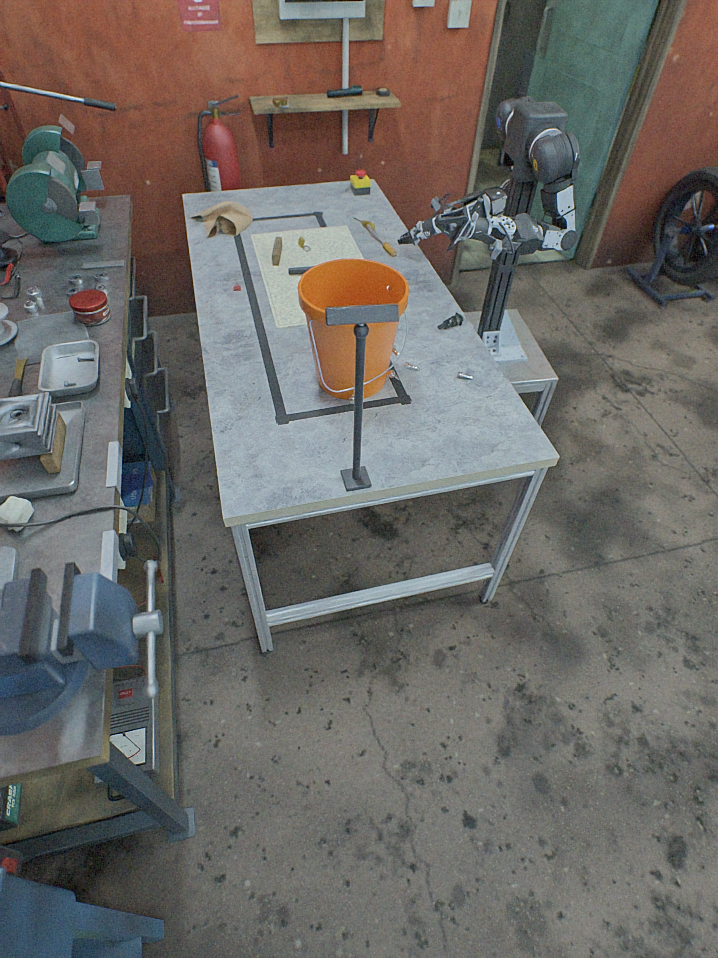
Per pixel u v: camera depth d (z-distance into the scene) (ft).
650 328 9.889
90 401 3.938
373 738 5.301
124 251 5.334
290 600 6.232
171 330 9.518
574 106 10.232
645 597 6.360
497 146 15.355
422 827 4.835
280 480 4.175
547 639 5.999
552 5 10.152
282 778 5.060
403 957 4.272
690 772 5.171
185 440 7.819
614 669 5.798
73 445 3.643
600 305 10.342
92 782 4.483
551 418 8.291
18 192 4.767
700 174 9.438
